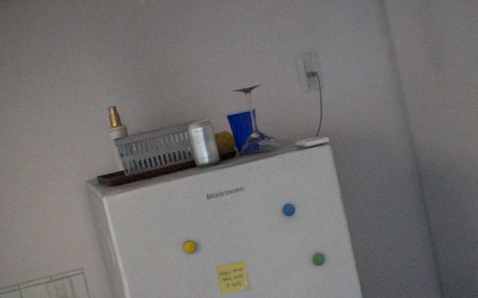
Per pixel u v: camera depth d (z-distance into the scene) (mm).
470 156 2922
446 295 3366
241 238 2510
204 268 2492
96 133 3083
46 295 3076
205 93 3158
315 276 2566
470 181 2964
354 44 3269
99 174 3094
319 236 2561
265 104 3209
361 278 3334
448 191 3139
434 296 3405
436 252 3360
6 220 3034
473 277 3112
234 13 3163
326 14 3238
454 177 3069
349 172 3297
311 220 2553
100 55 3068
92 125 3078
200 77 3151
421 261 3384
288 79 3222
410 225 3364
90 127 3077
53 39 3030
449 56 2895
